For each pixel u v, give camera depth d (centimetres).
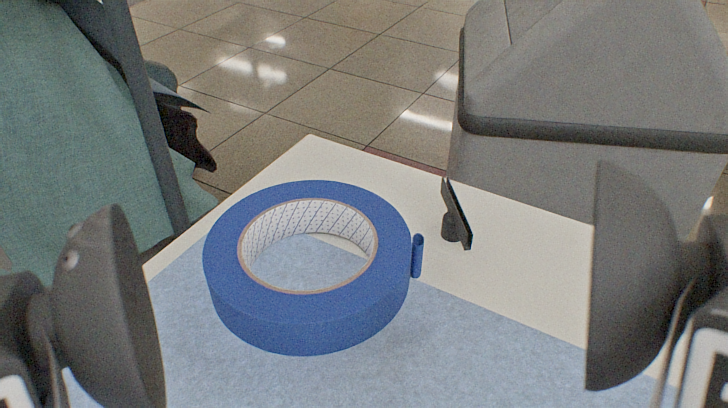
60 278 8.4
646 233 7.8
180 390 26.8
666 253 7.9
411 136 186.6
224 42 248.9
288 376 27.4
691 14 61.1
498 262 34.1
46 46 64.2
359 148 180.6
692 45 63.1
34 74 61.9
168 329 29.7
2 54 59.7
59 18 69.6
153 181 75.8
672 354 7.4
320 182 35.4
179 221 77.6
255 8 283.4
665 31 62.5
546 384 27.1
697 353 6.2
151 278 32.9
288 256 34.1
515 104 71.1
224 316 28.9
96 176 69.3
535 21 68.6
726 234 7.8
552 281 32.8
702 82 65.7
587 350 7.9
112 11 57.9
